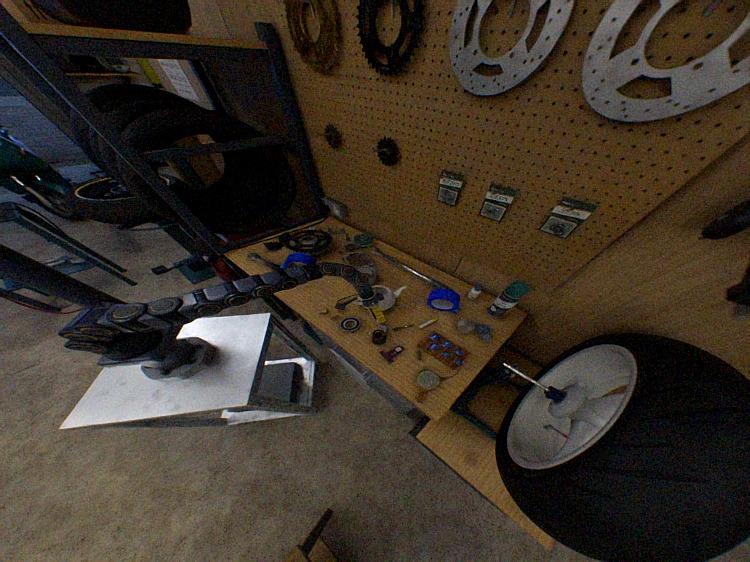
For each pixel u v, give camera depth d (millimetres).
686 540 301
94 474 1091
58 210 2459
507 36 428
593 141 455
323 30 607
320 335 1027
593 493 355
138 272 2038
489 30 437
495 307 830
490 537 1014
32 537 946
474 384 969
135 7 559
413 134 675
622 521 329
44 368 1420
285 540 977
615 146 442
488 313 883
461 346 783
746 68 306
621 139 431
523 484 456
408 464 1180
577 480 375
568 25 379
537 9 377
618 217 515
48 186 2232
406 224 974
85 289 509
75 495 1039
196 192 1361
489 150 581
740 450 313
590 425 552
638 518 320
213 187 1400
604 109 404
